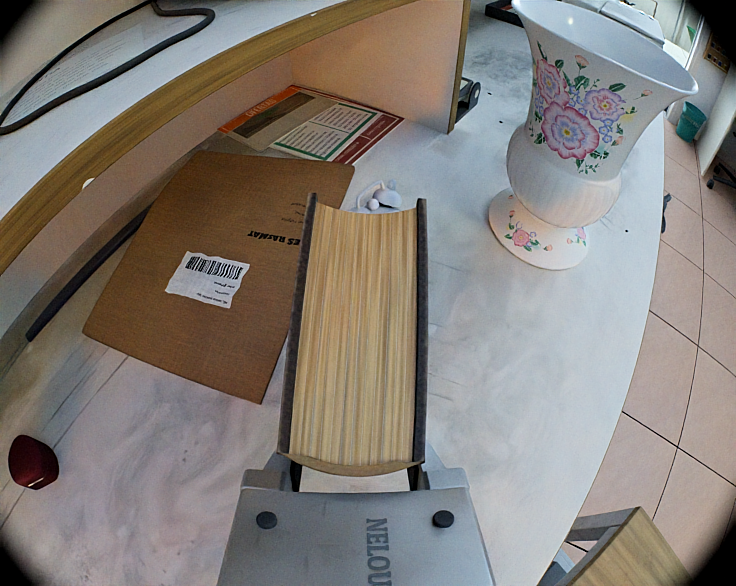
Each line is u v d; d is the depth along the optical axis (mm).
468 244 385
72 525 230
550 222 331
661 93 173
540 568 221
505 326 335
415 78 444
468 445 281
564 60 203
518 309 344
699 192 1555
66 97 155
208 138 498
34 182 116
